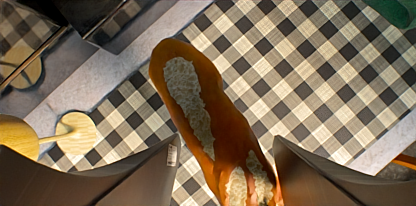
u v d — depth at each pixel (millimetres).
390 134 253
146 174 89
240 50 259
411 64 250
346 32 254
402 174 1113
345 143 253
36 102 256
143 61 268
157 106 264
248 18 259
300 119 256
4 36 160
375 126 251
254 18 259
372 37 252
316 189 79
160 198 108
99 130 267
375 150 254
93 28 193
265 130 258
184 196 262
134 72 268
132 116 265
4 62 179
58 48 210
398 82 250
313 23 255
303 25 256
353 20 253
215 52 261
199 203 261
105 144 267
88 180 55
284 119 256
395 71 251
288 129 256
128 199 74
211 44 261
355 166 255
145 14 229
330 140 254
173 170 130
